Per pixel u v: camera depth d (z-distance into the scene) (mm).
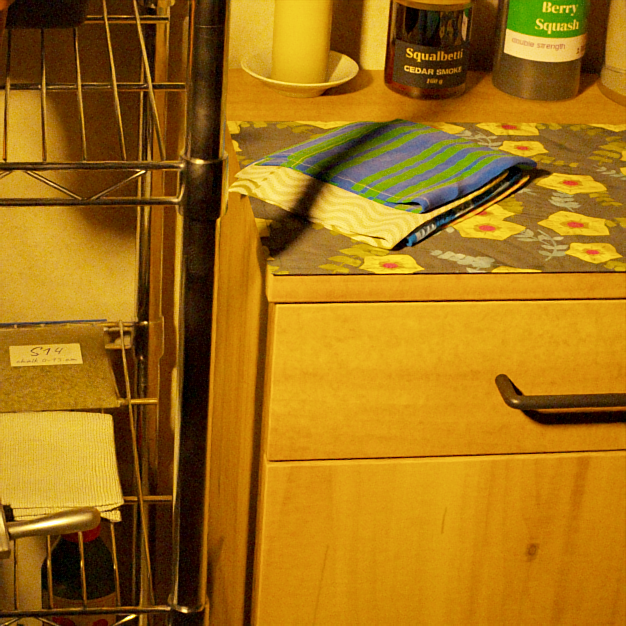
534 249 1193
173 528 1169
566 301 1188
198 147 1032
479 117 1421
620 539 1292
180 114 1528
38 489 1297
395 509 1247
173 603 1194
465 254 1178
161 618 1785
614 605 1322
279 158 1275
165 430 1679
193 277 1072
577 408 1230
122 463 1689
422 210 1182
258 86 1454
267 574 1257
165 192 1561
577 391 1223
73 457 1345
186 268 1072
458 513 1257
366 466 1225
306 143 1309
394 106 1431
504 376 1203
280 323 1161
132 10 1476
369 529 1252
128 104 1516
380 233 1172
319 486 1227
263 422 1219
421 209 1190
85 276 1588
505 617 1311
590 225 1236
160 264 1548
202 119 1023
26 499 1282
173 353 1640
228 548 1440
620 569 1306
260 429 1225
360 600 1281
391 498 1242
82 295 1597
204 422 1123
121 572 1750
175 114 1528
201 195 1043
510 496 1257
